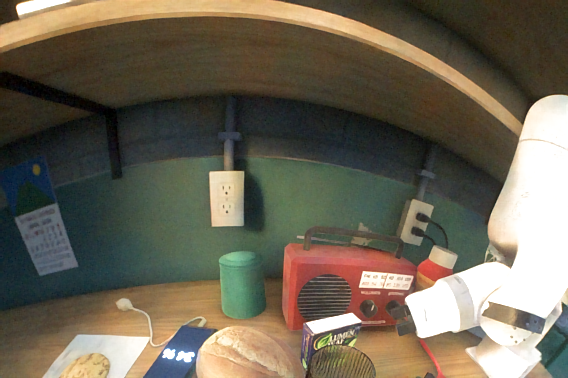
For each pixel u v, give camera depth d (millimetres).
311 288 325
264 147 320
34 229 219
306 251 311
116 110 163
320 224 471
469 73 211
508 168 298
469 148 298
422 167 398
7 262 216
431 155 360
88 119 147
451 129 245
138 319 344
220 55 107
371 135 334
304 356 310
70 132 144
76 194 233
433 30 145
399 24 143
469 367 392
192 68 121
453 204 478
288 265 315
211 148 292
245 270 329
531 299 156
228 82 175
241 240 453
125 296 394
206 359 219
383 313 410
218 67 131
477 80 221
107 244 342
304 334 289
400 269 346
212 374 217
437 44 169
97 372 231
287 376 243
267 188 384
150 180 292
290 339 368
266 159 339
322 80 179
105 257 359
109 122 168
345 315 315
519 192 139
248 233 446
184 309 387
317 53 116
